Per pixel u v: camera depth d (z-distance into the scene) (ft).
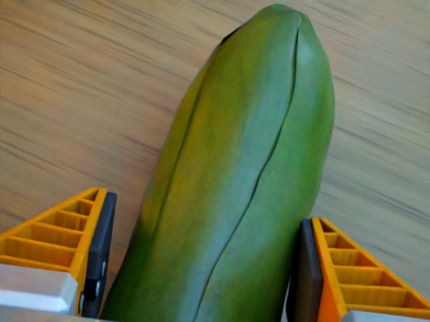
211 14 0.912
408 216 0.848
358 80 0.900
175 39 0.896
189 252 0.678
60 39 0.881
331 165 0.860
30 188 0.817
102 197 0.706
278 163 0.709
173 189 0.705
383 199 0.852
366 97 0.894
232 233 0.686
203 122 0.723
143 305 0.668
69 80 0.865
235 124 0.712
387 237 0.837
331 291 0.601
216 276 0.669
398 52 0.919
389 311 0.584
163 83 0.875
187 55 0.890
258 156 0.706
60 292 0.512
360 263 0.672
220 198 0.693
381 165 0.866
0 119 0.841
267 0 0.926
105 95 0.863
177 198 0.700
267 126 0.715
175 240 0.684
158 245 0.687
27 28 0.882
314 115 0.738
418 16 0.939
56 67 0.869
